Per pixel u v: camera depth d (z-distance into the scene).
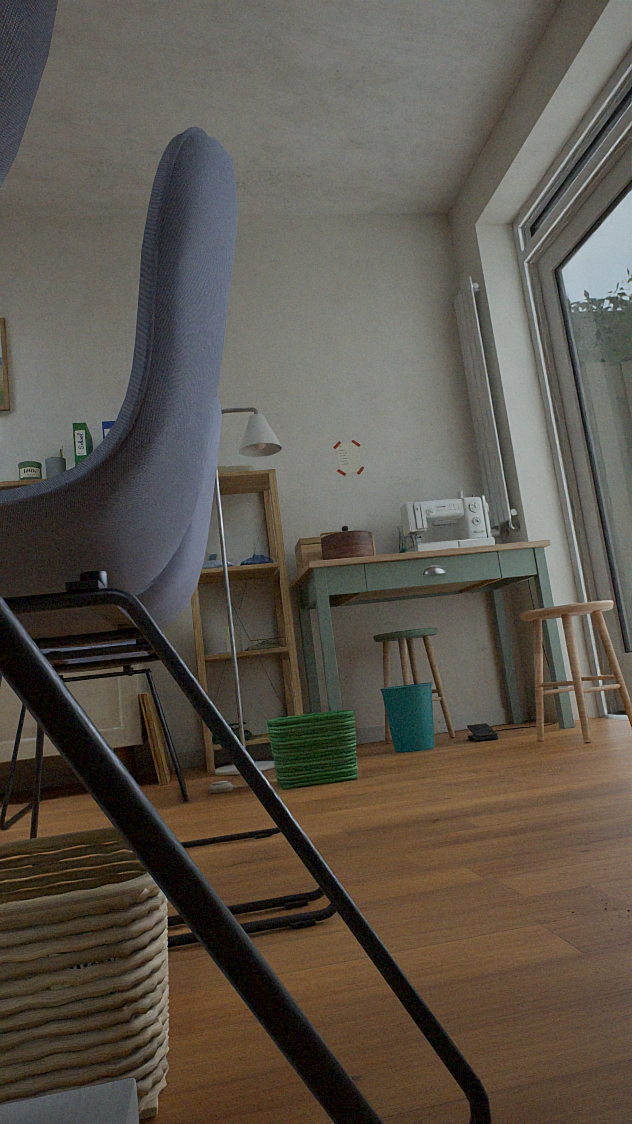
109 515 0.549
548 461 3.332
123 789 0.224
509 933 0.817
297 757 2.137
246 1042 0.639
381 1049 0.600
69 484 0.510
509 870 1.057
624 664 3.036
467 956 0.767
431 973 0.736
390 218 3.732
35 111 2.833
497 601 3.389
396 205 3.673
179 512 0.699
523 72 2.929
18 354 3.299
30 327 3.330
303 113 3.005
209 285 0.645
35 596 0.539
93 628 1.115
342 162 3.319
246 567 2.992
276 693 3.214
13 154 0.263
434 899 0.967
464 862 1.128
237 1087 0.569
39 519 0.511
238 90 2.850
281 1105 0.537
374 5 2.557
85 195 3.331
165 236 0.567
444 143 3.276
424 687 2.731
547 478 3.316
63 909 0.537
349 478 3.449
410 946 0.814
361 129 3.132
